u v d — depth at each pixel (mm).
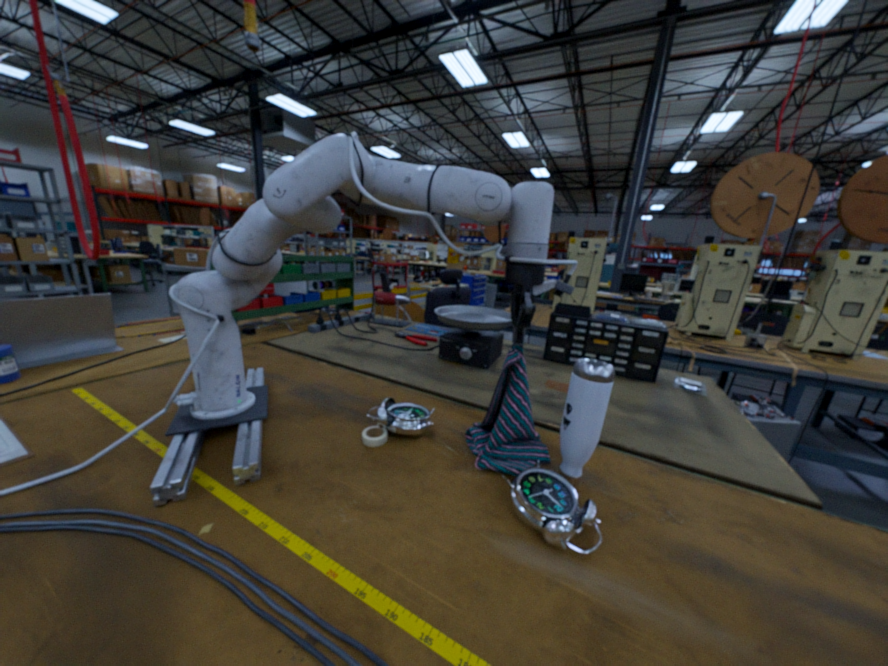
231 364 675
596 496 586
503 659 339
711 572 451
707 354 2049
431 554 453
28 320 941
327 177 498
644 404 982
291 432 717
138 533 451
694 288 2574
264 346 1272
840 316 2137
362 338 1453
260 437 664
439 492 570
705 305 2474
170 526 460
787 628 384
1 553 407
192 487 541
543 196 522
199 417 661
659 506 571
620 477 642
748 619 392
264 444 669
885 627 389
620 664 341
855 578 453
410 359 1239
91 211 991
